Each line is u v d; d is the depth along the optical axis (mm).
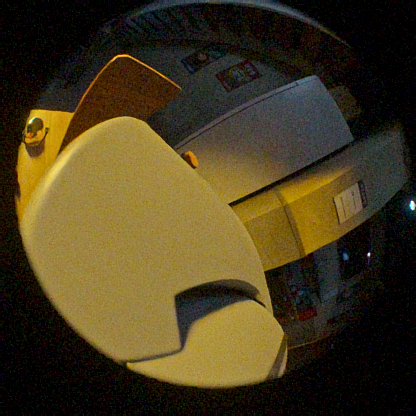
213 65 1547
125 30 1484
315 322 1679
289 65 1269
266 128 972
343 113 768
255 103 968
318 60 1099
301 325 1777
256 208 765
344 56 615
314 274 1545
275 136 964
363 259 1237
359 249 1261
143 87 189
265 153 1006
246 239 62
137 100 216
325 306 1588
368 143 574
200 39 1461
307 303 1689
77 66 546
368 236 1196
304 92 824
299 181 813
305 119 871
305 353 1448
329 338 1448
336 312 1513
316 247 572
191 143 1150
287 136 938
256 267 54
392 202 922
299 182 792
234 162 1081
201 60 1569
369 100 769
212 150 1112
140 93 201
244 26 1251
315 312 1574
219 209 54
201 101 1691
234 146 1061
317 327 1674
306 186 648
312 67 1139
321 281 1543
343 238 1344
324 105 794
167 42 1630
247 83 1489
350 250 1316
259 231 641
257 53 1346
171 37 1549
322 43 655
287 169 979
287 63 1256
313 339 1731
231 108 1608
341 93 735
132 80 156
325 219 544
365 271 1290
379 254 1173
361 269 1251
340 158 716
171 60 1684
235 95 1562
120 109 207
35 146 130
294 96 858
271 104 925
